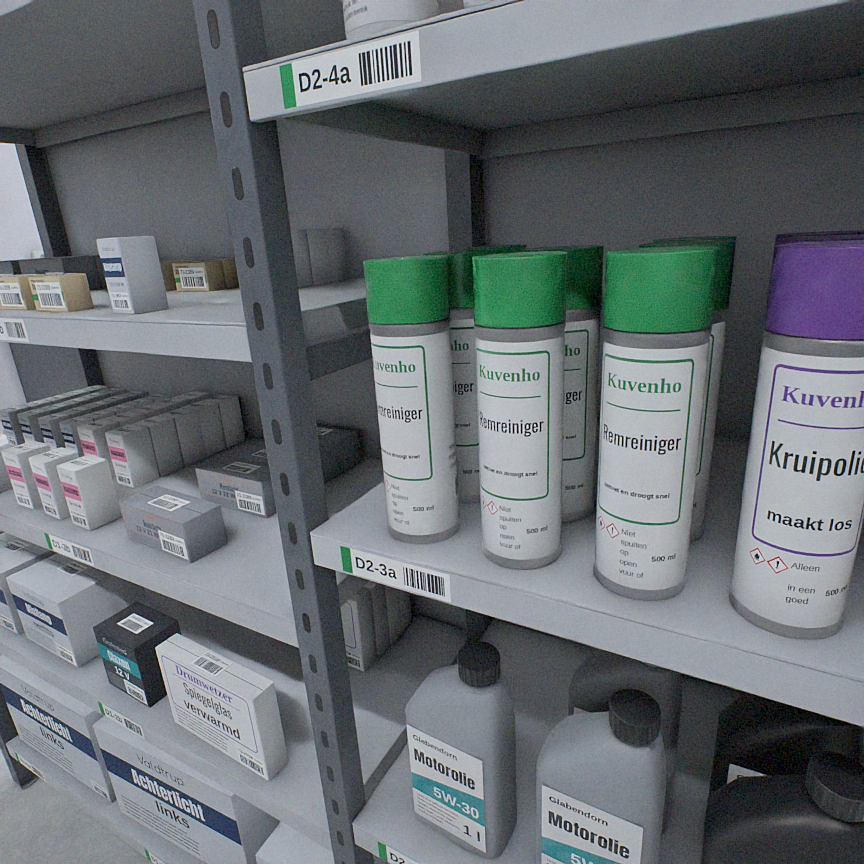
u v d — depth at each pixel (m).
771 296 0.326
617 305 0.353
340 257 0.849
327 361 0.541
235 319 0.504
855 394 0.305
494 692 0.543
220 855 0.938
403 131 0.566
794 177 0.590
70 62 0.746
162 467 0.955
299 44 0.730
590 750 0.492
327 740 0.611
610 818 0.492
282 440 0.499
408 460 0.467
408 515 0.485
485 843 0.588
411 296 0.423
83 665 0.972
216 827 0.912
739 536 0.379
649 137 0.626
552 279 0.380
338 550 0.511
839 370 0.303
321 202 0.883
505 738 0.561
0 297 0.713
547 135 0.676
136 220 1.104
